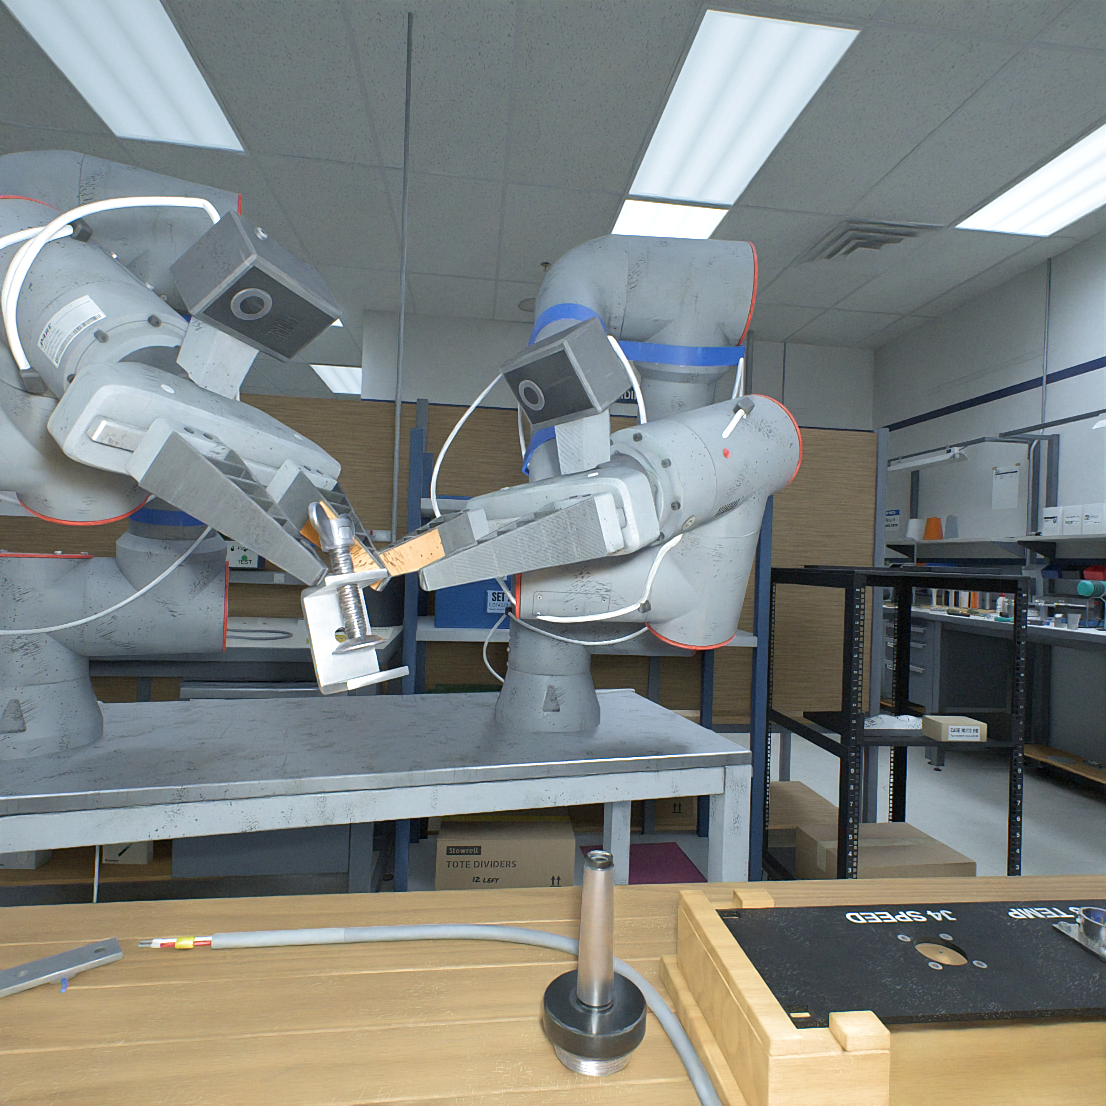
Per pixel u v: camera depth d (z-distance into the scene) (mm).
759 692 2060
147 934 411
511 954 401
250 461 357
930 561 5027
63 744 735
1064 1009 294
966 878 524
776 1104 263
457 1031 335
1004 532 4345
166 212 690
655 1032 340
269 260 327
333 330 5812
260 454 362
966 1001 296
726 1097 287
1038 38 2425
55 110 3020
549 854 2059
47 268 362
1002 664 4096
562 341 364
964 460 4326
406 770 702
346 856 1691
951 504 4830
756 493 473
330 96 2845
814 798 2983
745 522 482
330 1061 314
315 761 722
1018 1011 292
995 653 4090
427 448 2431
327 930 407
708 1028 326
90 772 667
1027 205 3493
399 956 396
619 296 723
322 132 3088
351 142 3154
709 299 727
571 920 442
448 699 1055
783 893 488
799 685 2617
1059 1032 335
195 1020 338
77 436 281
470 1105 291
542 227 3884
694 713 2642
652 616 523
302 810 670
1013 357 4328
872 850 2029
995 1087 298
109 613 751
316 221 3913
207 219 706
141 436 295
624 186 3428
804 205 3561
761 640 2060
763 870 2360
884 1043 269
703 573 500
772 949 329
